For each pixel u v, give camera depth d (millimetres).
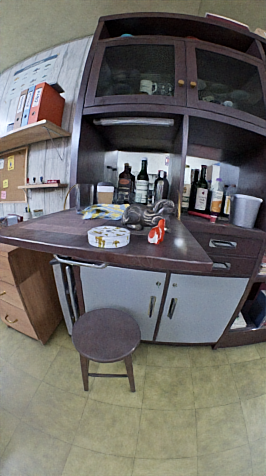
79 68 707
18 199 1099
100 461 182
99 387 610
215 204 824
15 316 724
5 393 379
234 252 644
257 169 635
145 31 390
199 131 633
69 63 685
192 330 823
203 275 698
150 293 764
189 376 693
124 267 733
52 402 450
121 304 811
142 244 251
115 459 204
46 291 892
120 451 252
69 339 912
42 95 581
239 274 678
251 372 620
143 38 350
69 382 602
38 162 995
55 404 444
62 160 971
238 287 698
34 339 831
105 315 672
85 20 353
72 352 814
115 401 536
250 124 453
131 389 588
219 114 466
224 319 774
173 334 849
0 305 725
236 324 839
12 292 646
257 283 1063
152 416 456
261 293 855
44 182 977
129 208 325
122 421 423
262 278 668
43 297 856
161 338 872
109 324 622
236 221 642
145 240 272
